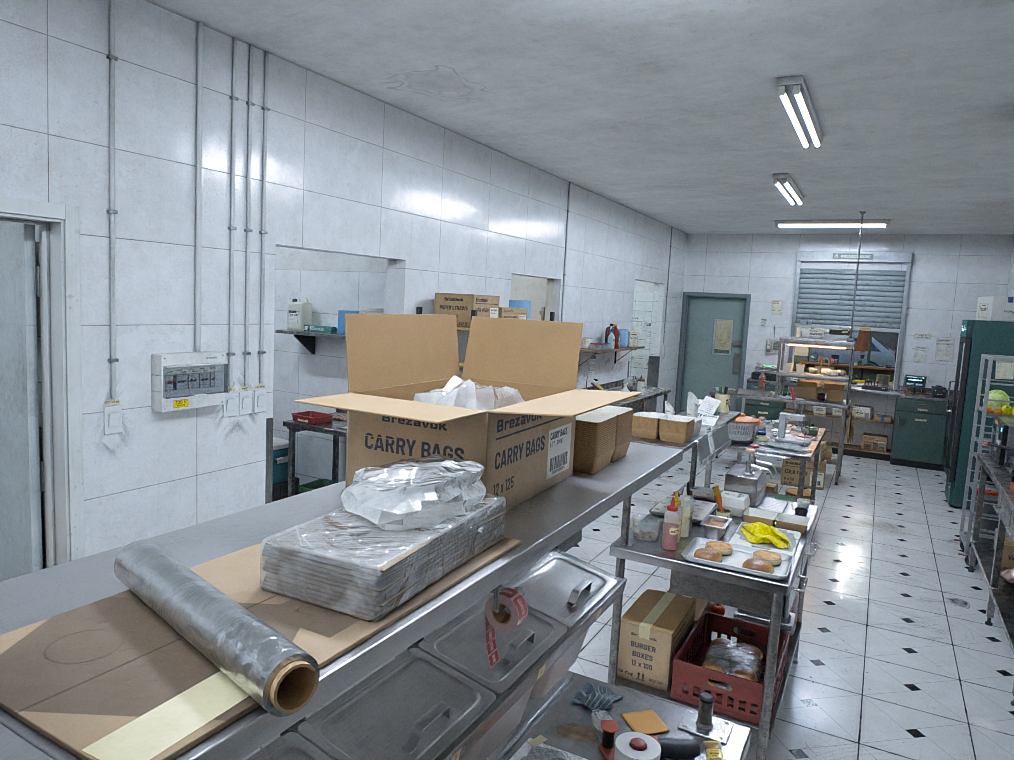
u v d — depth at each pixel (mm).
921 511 6742
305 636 651
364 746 897
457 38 3068
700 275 10439
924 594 4678
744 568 2614
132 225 2851
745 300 10254
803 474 4854
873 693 3403
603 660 3615
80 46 2596
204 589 630
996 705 3332
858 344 15004
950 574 5074
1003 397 5253
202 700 539
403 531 790
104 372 2806
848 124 4096
